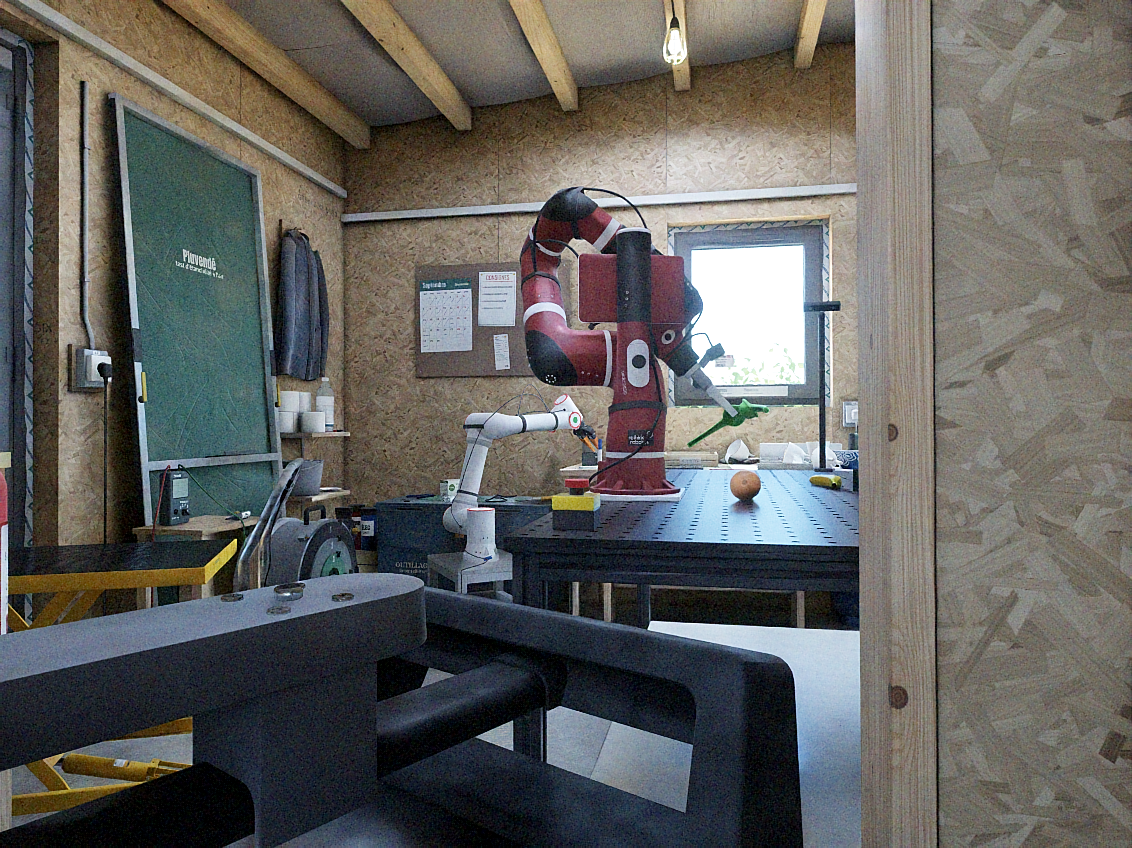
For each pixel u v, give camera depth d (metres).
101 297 2.701
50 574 1.700
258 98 3.631
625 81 4.137
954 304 0.547
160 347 2.878
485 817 0.337
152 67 2.951
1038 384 0.536
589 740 2.355
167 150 3.014
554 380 1.832
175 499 2.642
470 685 0.342
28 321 2.528
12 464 2.469
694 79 4.068
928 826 0.544
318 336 3.941
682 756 1.696
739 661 0.301
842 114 3.922
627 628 0.355
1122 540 0.525
